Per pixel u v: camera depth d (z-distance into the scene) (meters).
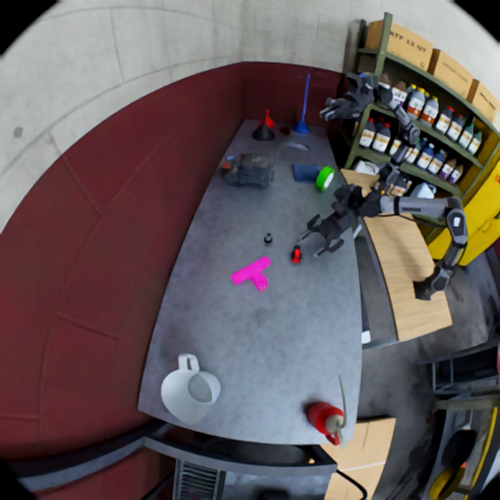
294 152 1.022
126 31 0.130
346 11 0.393
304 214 0.764
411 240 0.741
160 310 0.557
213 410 0.416
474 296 1.449
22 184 0.113
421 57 0.371
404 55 0.421
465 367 0.806
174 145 0.505
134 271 0.434
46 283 0.182
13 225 0.112
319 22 0.535
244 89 1.100
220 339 0.522
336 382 0.455
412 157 0.971
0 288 0.093
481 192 0.813
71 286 0.237
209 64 0.515
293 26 0.603
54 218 0.187
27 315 0.139
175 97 0.416
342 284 0.611
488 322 1.234
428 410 0.914
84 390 0.231
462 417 0.629
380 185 0.836
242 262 0.649
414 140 0.561
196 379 0.460
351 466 0.722
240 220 0.741
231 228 0.721
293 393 0.445
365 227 0.790
